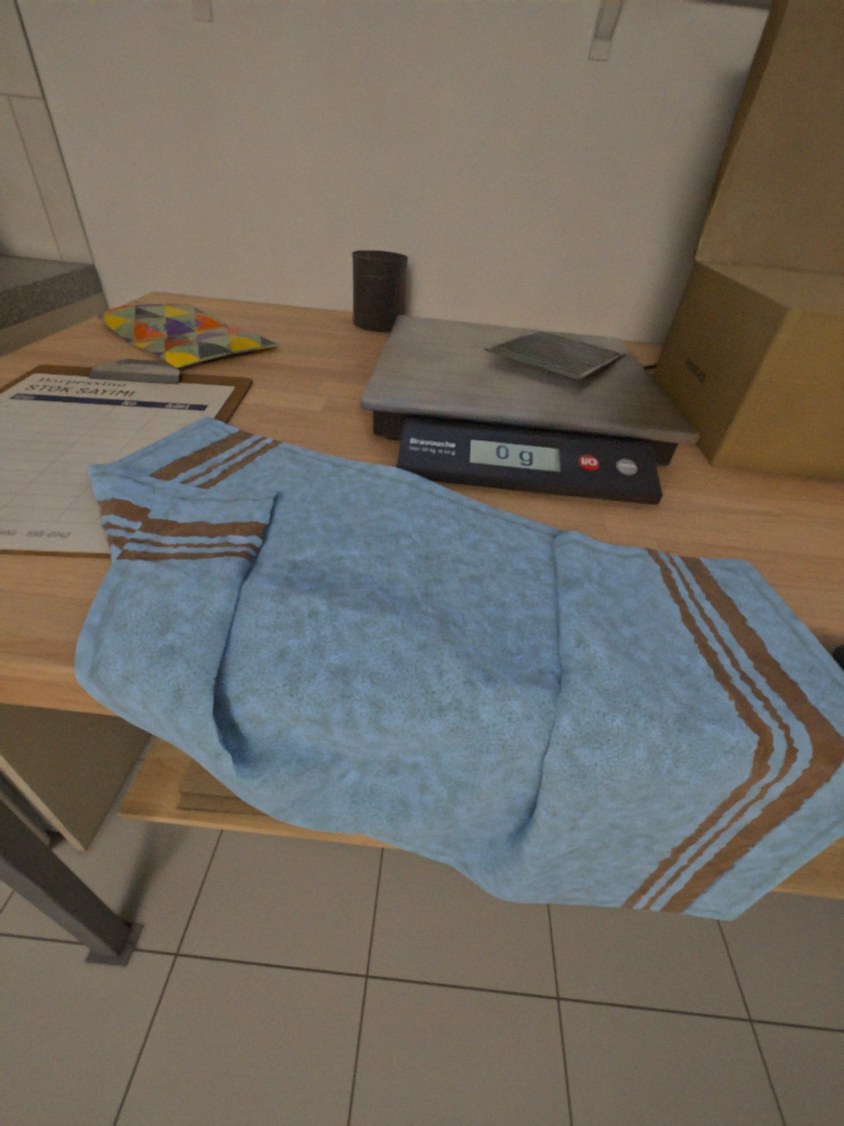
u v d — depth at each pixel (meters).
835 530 0.411
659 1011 0.845
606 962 0.891
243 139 0.700
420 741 0.253
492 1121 0.733
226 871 0.954
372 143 0.692
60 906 0.674
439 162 0.700
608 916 0.946
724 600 0.325
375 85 0.655
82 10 0.631
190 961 0.847
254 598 0.280
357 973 0.852
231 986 0.826
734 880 0.329
